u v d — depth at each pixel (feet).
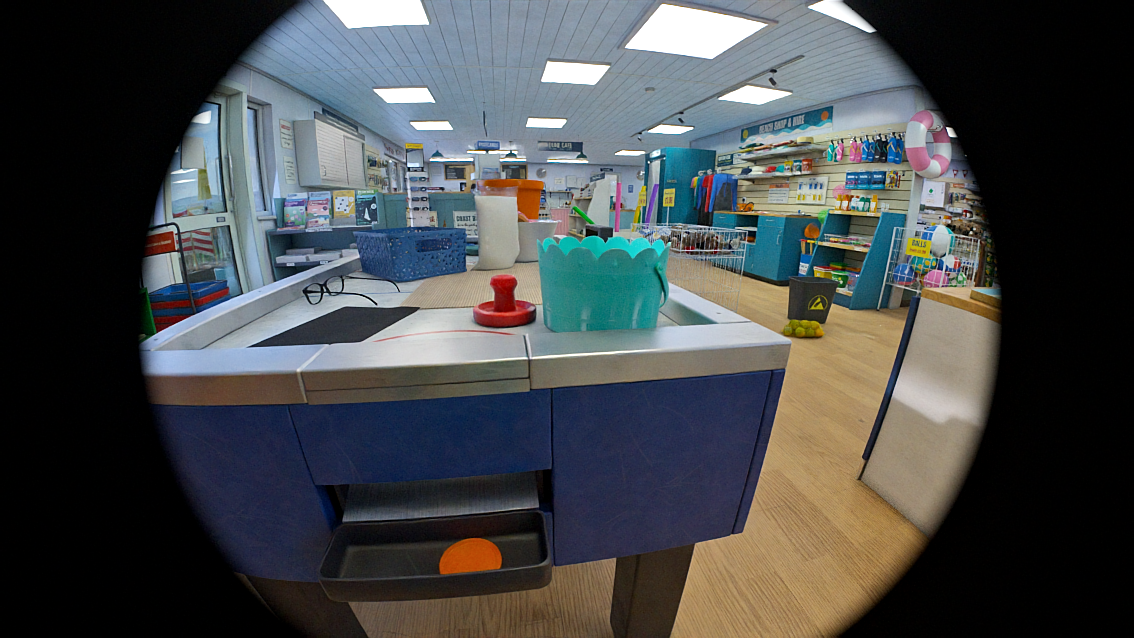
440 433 1.135
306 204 11.056
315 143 11.748
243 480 1.071
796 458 4.380
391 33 8.145
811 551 3.052
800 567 2.900
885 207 11.132
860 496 3.658
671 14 7.422
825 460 4.305
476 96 14.129
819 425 5.058
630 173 39.380
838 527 3.285
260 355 1.093
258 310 1.857
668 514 1.421
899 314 10.683
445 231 2.892
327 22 7.014
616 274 1.438
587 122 19.067
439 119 17.816
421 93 13.030
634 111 16.586
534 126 19.567
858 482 3.875
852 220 12.520
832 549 3.040
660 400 1.236
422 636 2.373
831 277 12.471
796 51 8.760
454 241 2.976
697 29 8.077
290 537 1.170
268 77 9.484
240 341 1.513
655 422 1.261
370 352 1.138
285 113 10.819
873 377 6.492
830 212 12.274
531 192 4.554
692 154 20.775
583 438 1.231
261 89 9.248
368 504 1.239
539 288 2.526
